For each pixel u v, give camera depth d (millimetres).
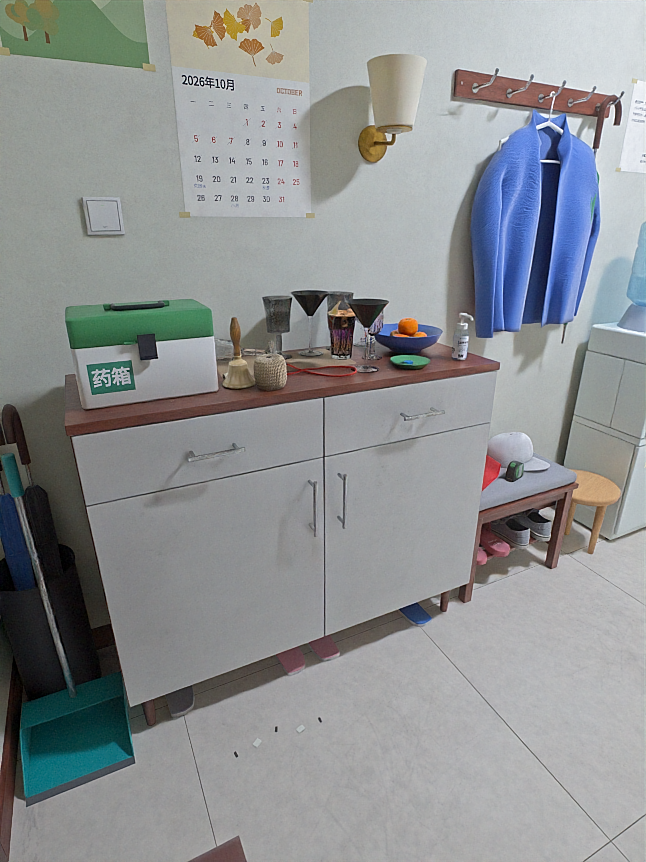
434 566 1588
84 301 1271
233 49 1222
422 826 1139
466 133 1579
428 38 1423
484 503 1669
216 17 1184
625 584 1916
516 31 1533
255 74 1262
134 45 1134
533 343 2032
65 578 1309
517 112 1633
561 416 2272
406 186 1551
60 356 1290
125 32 1119
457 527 1572
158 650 1233
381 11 1342
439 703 1439
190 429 1074
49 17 1053
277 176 1372
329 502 1310
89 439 988
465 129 1572
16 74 1063
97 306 1114
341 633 1689
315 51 1306
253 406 1120
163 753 1299
